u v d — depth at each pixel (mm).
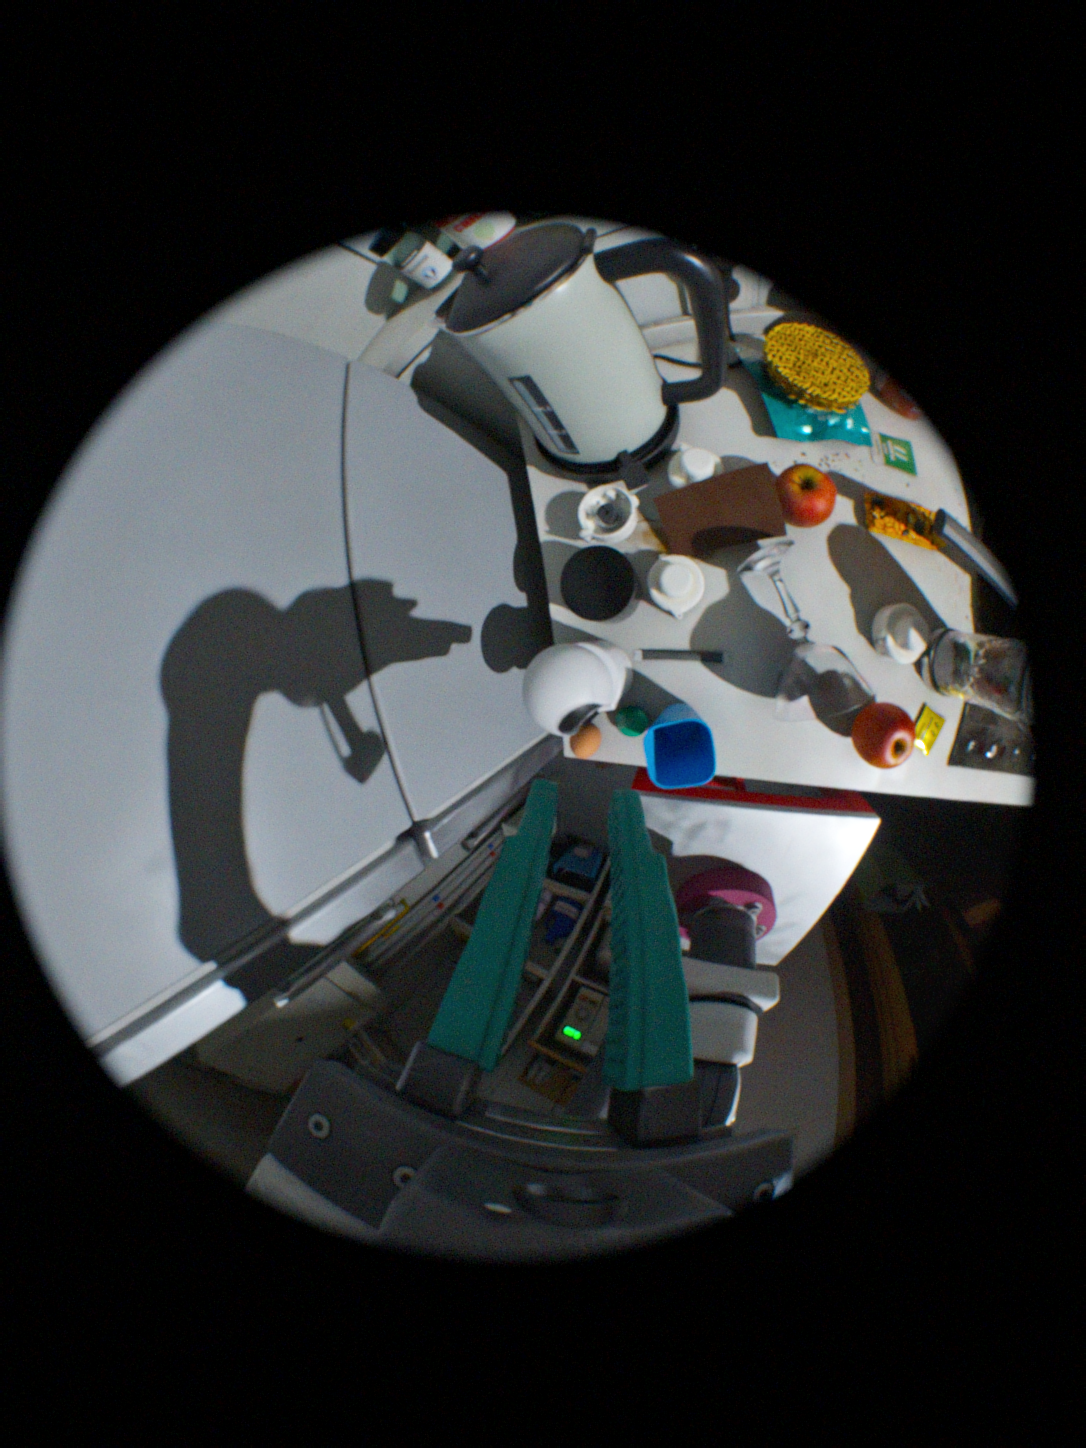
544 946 1303
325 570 144
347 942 201
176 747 78
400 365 101
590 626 292
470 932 1100
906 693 84
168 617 63
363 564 168
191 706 85
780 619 164
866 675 116
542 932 1402
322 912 158
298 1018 386
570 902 1254
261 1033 273
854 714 135
